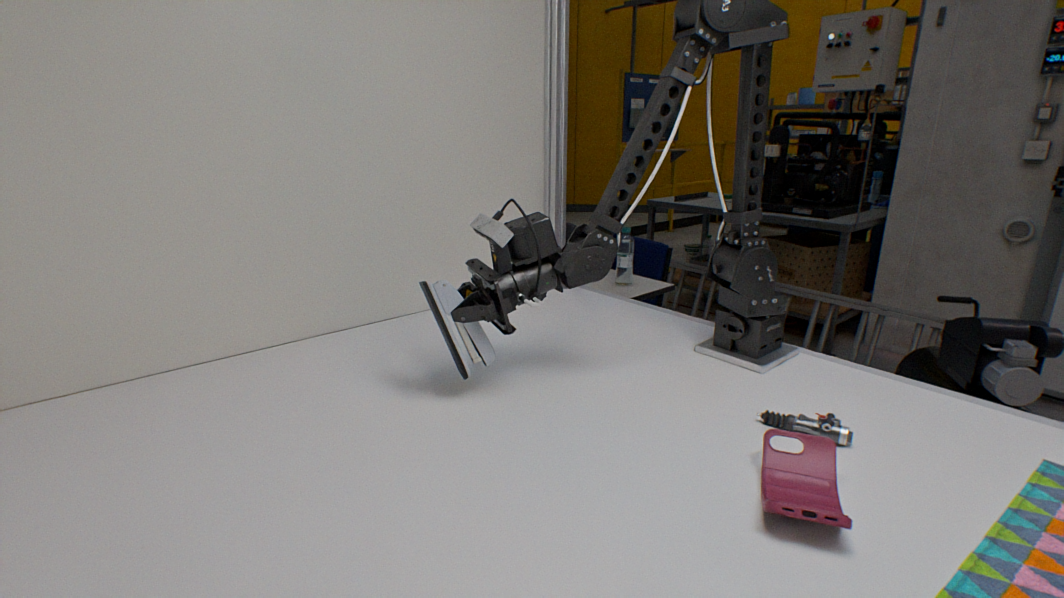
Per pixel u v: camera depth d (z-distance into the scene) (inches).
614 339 41.90
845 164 132.26
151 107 33.13
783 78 310.86
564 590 19.38
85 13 30.37
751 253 35.16
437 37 43.73
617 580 19.80
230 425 30.12
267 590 19.43
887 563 20.51
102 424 30.27
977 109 111.89
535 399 32.83
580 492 24.53
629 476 25.63
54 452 27.69
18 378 31.95
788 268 138.94
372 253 44.22
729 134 322.28
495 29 46.89
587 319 46.21
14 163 29.87
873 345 117.46
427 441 28.52
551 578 19.89
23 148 29.97
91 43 30.79
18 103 29.47
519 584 19.64
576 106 326.98
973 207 115.28
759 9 30.86
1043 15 102.15
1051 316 104.71
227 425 30.12
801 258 134.89
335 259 42.39
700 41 31.55
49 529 22.41
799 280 136.16
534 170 52.95
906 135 121.98
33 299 31.60
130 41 31.84
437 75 44.44
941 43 114.32
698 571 20.18
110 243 33.30
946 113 115.89
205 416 31.06
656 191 335.94
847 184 131.83
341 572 20.20
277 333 40.81
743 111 34.13
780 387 34.19
